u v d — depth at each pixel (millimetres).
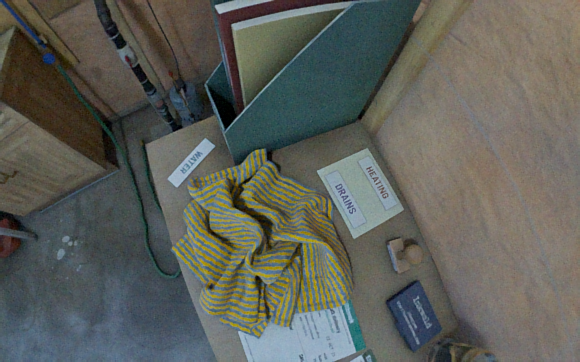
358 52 241
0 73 498
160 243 1215
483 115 201
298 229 332
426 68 252
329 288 344
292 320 347
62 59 836
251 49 231
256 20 204
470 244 296
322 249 341
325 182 401
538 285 199
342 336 340
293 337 341
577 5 76
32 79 676
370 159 411
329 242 337
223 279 323
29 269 1157
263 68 266
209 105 1424
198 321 1121
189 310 1134
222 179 369
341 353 334
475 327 327
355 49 235
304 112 331
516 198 201
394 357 331
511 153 190
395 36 230
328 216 385
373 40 227
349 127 430
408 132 333
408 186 388
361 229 382
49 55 718
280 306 340
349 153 416
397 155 383
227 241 374
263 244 332
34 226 1228
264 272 295
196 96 1093
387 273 365
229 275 327
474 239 283
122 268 1179
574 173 130
